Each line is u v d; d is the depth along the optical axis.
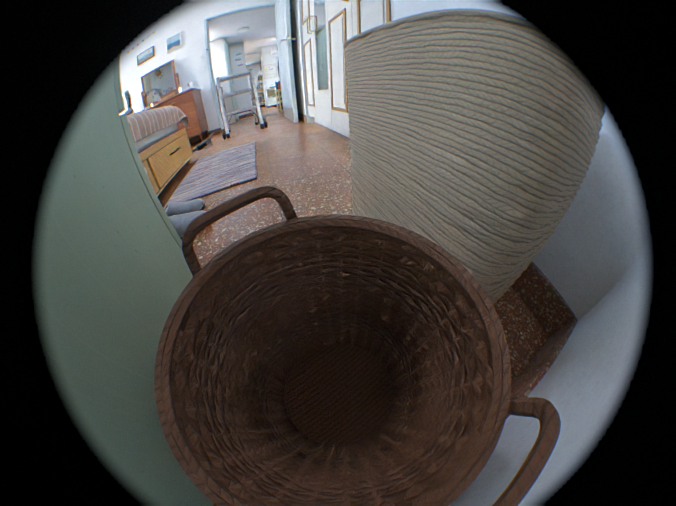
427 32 0.092
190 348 0.112
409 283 0.175
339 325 0.281
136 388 0.089
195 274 0.127
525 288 0.352
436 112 0.150
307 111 1.736
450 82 0.115
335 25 0.604
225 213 0.126
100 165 0.078
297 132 1.459
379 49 0.159
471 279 0.116
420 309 0.175
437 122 0.156
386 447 0.151
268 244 0.160
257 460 0.097
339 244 0.179
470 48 0.076
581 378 0.085
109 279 0.096
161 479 0.051
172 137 0.864
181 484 0.065
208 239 0.534
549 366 0.183
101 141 0.069
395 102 0.193
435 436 0.099
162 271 0.187
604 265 0.152
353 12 0.439
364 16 0.411
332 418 0.247
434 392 0.145
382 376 0.289
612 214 0.116
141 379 0.100
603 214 0.137
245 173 0.836
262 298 0.188
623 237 0.099
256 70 6.277
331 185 0.710
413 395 0.193
